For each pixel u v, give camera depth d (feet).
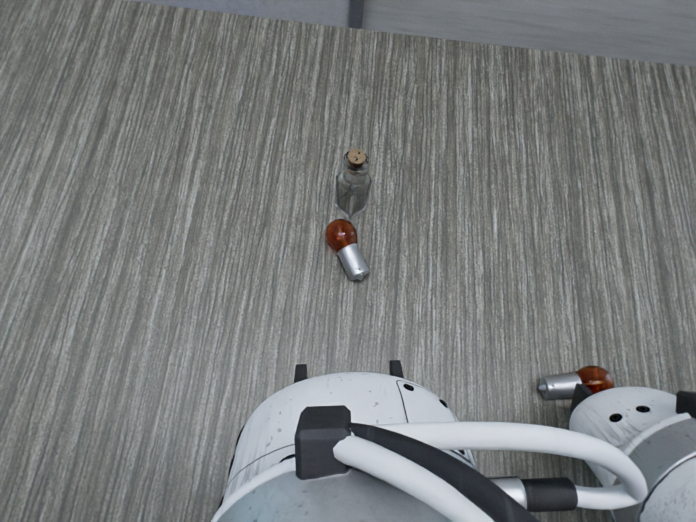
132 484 0.981
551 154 1.343
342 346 1.110
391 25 2.135
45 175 1.219
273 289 1.149
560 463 1.048
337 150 1.303
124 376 1.055
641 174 1.338
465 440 0.345
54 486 0.971
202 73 1.366
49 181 1.214
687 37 2.049
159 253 1.163
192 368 1.070
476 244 1.227
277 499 0.336
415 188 1.275
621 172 1.336
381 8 2.063
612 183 1.321
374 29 2.163
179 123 1.301
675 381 1.131
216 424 1.032
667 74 1.477
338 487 0.330
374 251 1.202
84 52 1.365
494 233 1.242
